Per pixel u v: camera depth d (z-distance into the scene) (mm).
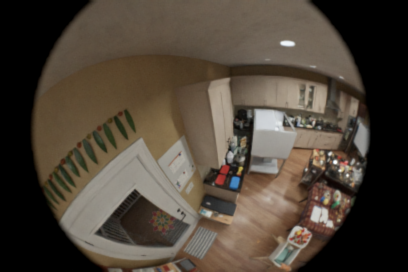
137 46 342
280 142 1462
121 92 436
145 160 618
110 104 388
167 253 657
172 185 889
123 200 428
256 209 1441
